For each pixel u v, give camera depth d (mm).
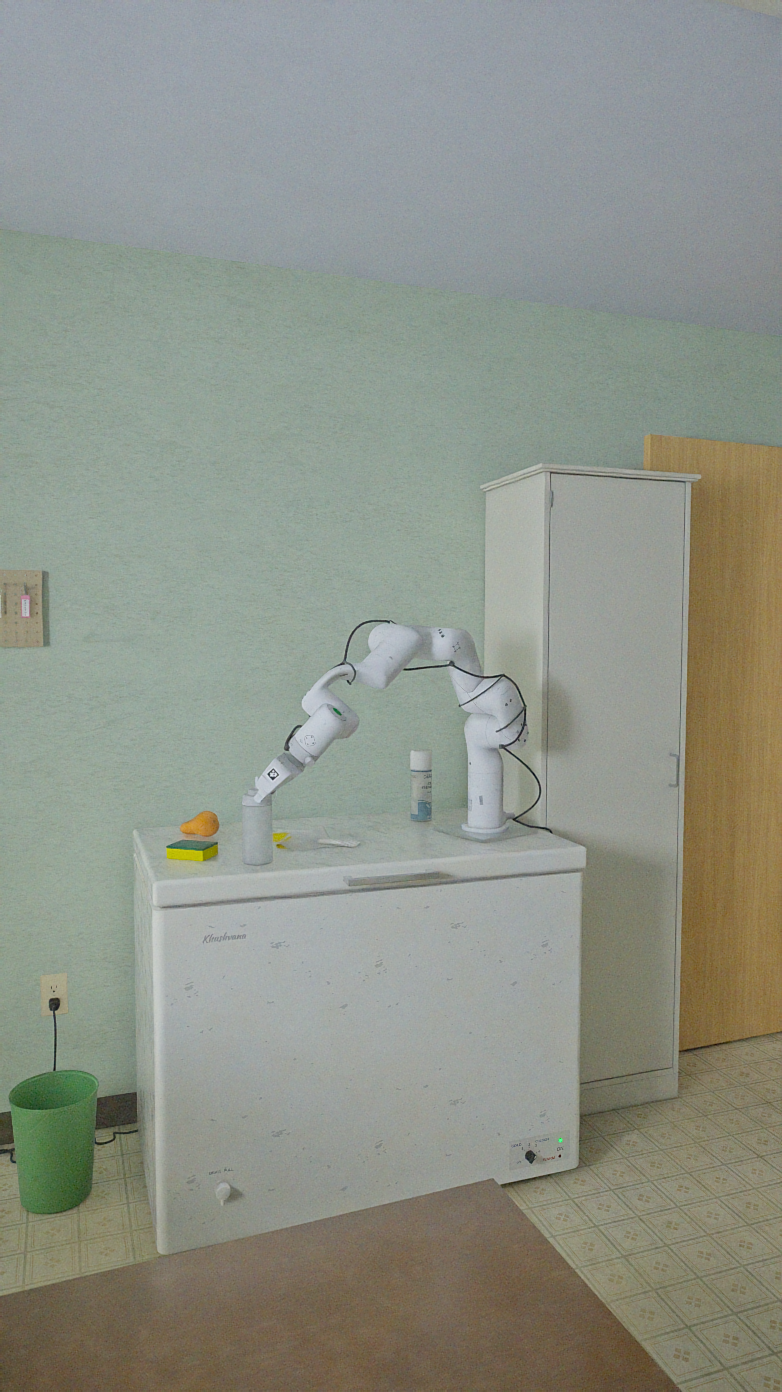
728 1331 1880
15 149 2037
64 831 2575
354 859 2205
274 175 2149
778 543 3161
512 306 2927
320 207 2307
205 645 2673
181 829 2479
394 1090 2216
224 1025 2069
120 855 2629
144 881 2252
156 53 1702
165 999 2023
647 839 2752
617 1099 2771
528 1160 2331
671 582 2726
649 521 2688
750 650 3144
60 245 2482
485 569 2934
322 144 2013
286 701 2761
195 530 2644
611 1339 1260
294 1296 1341
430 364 2848
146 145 2019
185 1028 2041
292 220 2379
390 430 2818
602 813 2695
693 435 3178
